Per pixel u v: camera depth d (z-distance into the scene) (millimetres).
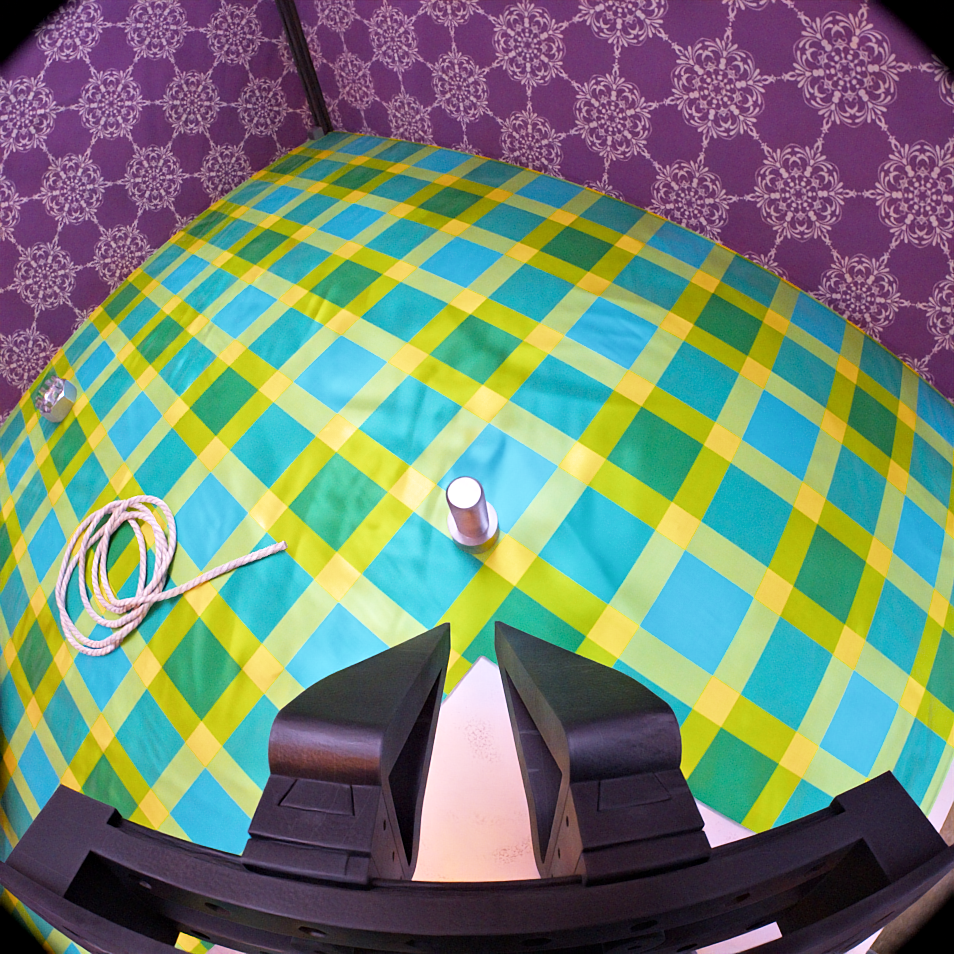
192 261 455
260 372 359
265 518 303
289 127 525
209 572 285
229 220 484
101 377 393
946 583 226
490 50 334
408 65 398
